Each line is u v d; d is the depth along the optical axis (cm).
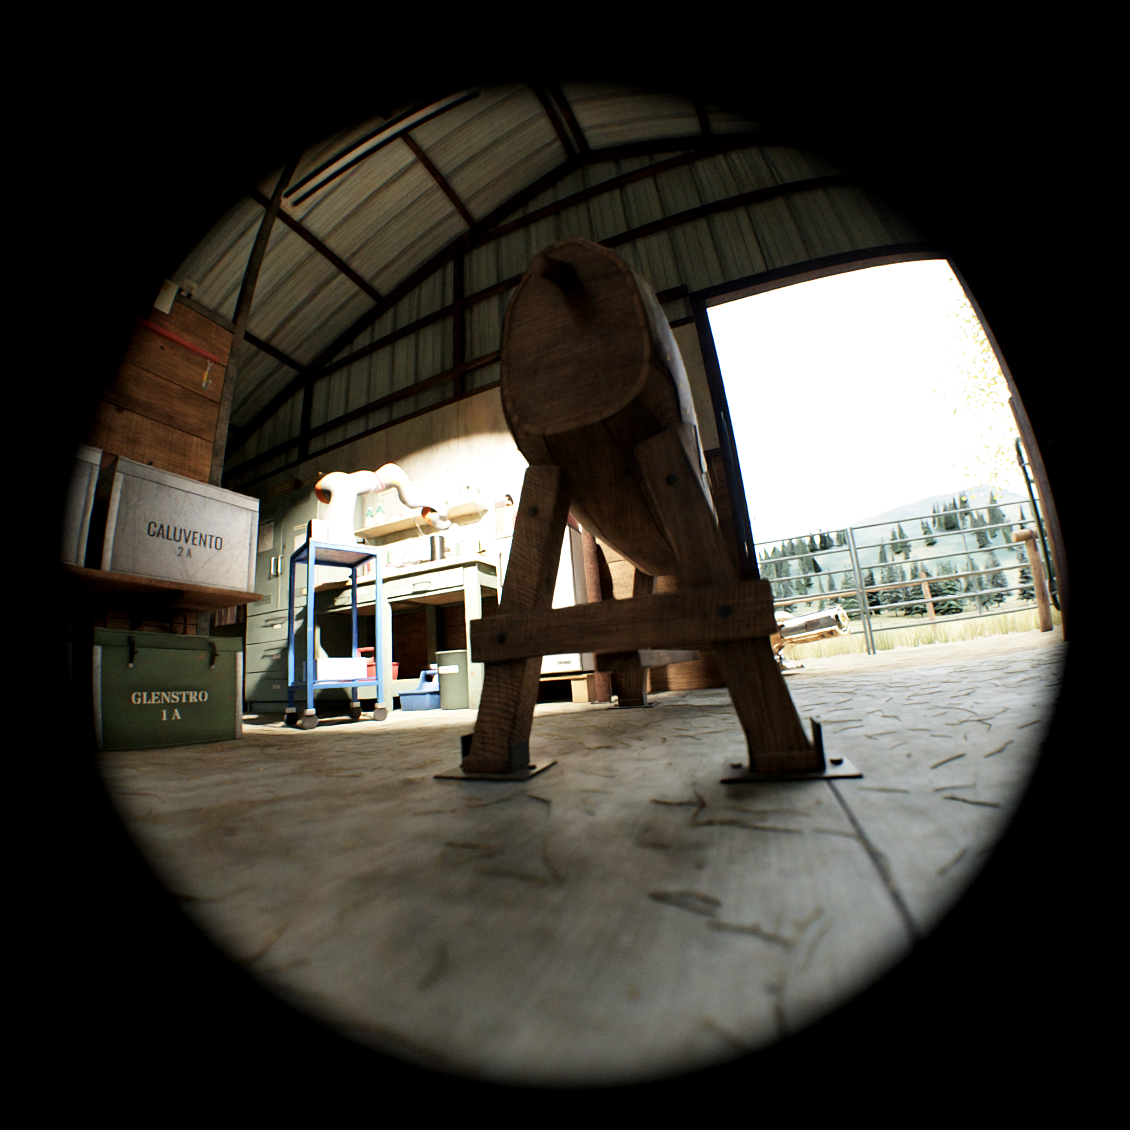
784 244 280.2
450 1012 21.7
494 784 76.5
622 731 125.2
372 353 431.0
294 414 463.5
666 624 72.7
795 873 34.5
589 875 39.2
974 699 100.6
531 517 92.0
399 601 309.6
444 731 157.9
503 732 83.6
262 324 399.6
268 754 120.8
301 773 93.0
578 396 82.3
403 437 381.3
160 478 139.0
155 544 135.7
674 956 25.9
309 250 357.7
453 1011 21.8
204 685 151.3
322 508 345.1
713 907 31.3
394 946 28.7
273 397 482.6
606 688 223.1
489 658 84.6
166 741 134.5
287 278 372.4
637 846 44.9
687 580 76.6
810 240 275.2
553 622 80.5
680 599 72.4
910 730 80.8
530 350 88.2
